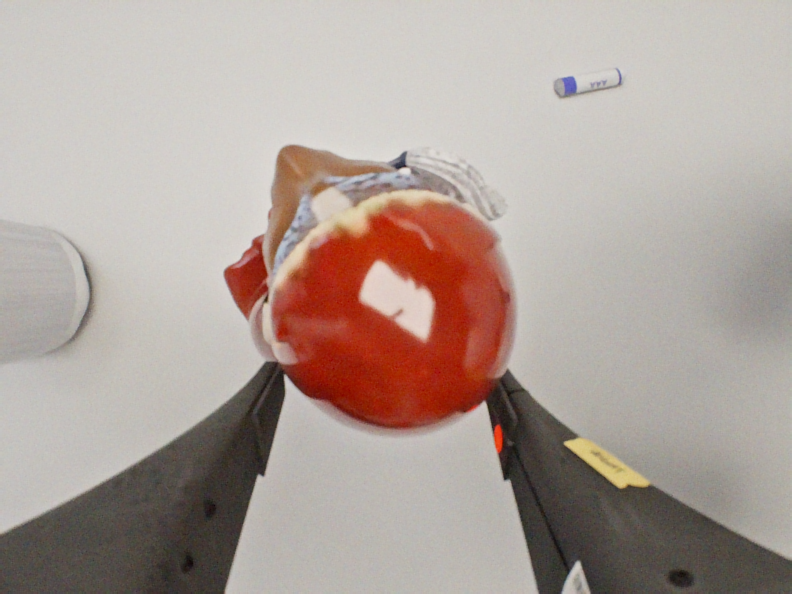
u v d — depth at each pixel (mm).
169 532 58
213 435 80
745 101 295
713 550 53
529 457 82
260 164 268
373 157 274
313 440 278
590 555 57
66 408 264
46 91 254
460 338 75
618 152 288
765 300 303
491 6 276
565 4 280
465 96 277
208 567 64
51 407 263
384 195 78
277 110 268
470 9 275
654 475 300
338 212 78
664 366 297
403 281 73
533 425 86
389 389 75
